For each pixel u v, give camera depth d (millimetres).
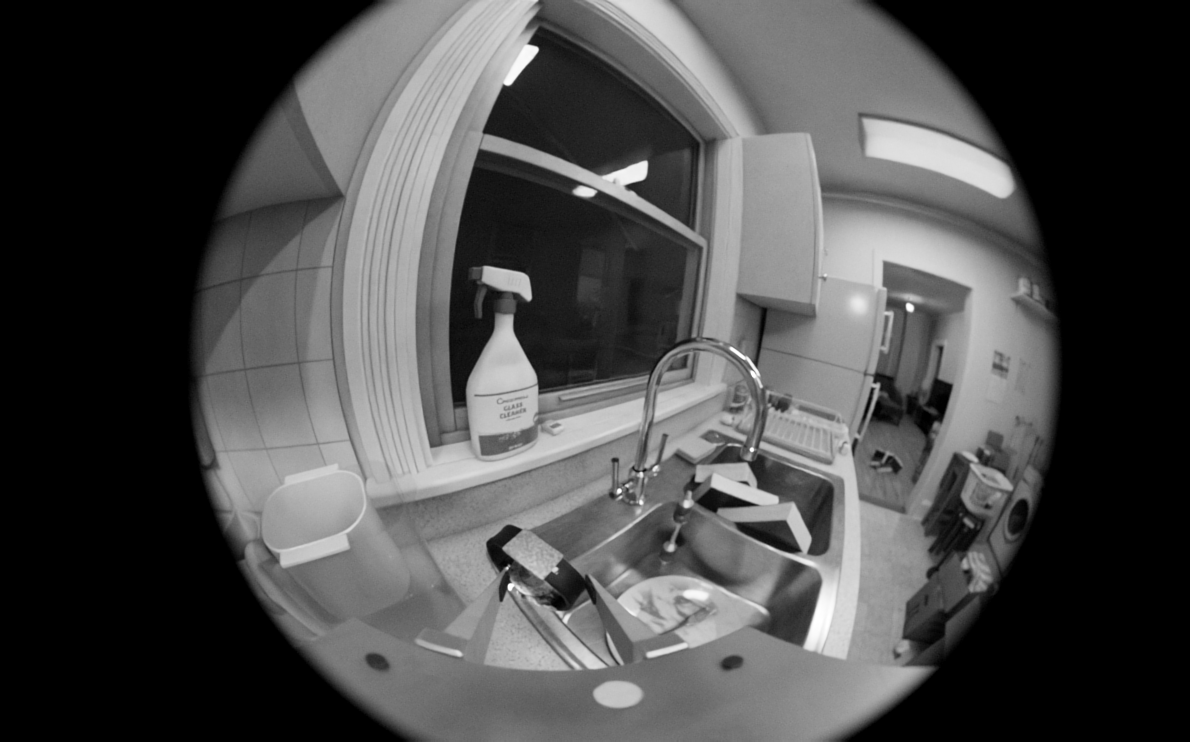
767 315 1282
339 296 154
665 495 503
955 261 636
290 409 105
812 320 1100
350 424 184
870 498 1362
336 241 130
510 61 217
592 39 276
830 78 365
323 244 115
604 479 543
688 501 416
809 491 573
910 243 969
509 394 332
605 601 91
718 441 755
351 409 185
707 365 896
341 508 102
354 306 162
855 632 332
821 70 348
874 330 855
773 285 797
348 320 159
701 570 432
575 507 440
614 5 164
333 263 135
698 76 443
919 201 752
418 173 174
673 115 585
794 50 311
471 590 210
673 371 824
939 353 2915
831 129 740
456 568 236
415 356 249
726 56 526
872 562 729
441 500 279
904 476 1512
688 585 393
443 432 342
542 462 384
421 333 284
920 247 900
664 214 614
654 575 436
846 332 969
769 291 811
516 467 348
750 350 1247
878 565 678
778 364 1260
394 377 219
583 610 330
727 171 731
